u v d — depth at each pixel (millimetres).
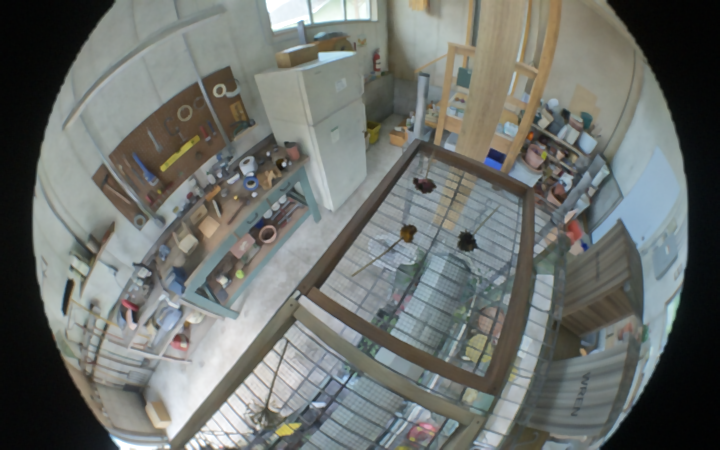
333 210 2372
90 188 536
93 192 573
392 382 181
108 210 747
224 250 1383
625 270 124
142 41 321
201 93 1134
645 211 670
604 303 168
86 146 399
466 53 1552
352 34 2118
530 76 1278
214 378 1345
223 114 1419
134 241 1046
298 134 1681
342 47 1957
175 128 1054
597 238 1705
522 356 723
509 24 192
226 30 967
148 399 906
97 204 631
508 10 169
